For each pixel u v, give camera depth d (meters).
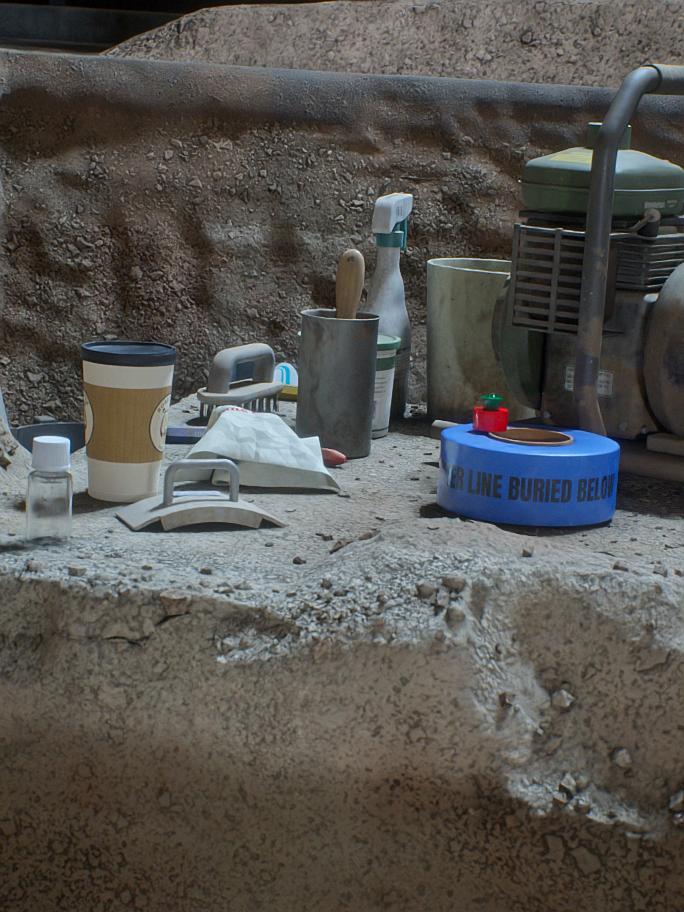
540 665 1.755
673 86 2.298
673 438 2.301
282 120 4.468
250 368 4.345
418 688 1.709
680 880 1.663
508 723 1.722
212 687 1.760
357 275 2.449
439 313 2.650
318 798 1.739
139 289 4.581
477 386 2.640
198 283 4.558
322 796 1.738
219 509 2.023
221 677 1.755
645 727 1.724
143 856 1.786
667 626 1.745
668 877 1.667
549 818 1.687
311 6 4.627
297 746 1.734
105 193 4.573
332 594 1.775
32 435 4.356
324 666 1.729
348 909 1.742
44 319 4.634
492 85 4.379
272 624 1.765
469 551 1.808
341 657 1.728
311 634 1.741
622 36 4.442
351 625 1.739
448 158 4.411
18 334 4.653
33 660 1.813
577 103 4.343
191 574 1.851
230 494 2.061
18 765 1.809
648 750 1.719
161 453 2.136
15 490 2.145
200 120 4.505
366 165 4.449
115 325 4.610
